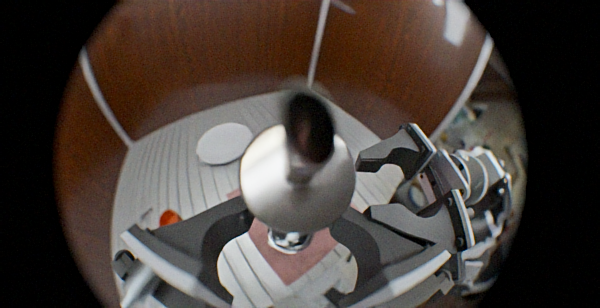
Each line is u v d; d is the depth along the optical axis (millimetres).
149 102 311
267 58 524
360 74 476
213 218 54
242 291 157
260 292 162
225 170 339
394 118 436
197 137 430
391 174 409
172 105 410
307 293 324
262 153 58
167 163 319
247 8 256
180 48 253
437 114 249
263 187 53
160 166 312
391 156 92
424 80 238
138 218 179
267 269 198
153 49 171
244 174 55
